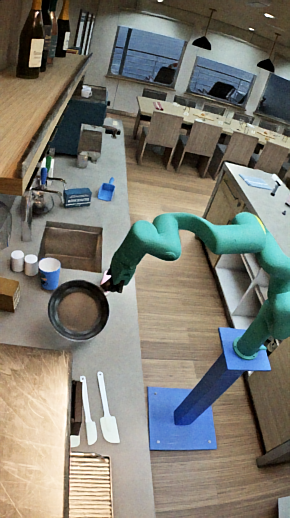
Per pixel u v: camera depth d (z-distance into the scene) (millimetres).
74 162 2170
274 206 2409
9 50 1016
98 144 2319
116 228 1692
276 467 1697
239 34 5202
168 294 2713
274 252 923
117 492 754
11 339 1058
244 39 5271
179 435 1778
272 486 1590
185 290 2796
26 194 1213
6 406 349
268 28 3661
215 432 1844
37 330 1116
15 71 979
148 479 801
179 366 2190
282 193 2676
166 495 1480
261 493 1549
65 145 2132
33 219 1591
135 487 775
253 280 2247
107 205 1840
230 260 2869
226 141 5761
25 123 593
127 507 724
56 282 1255
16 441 319
